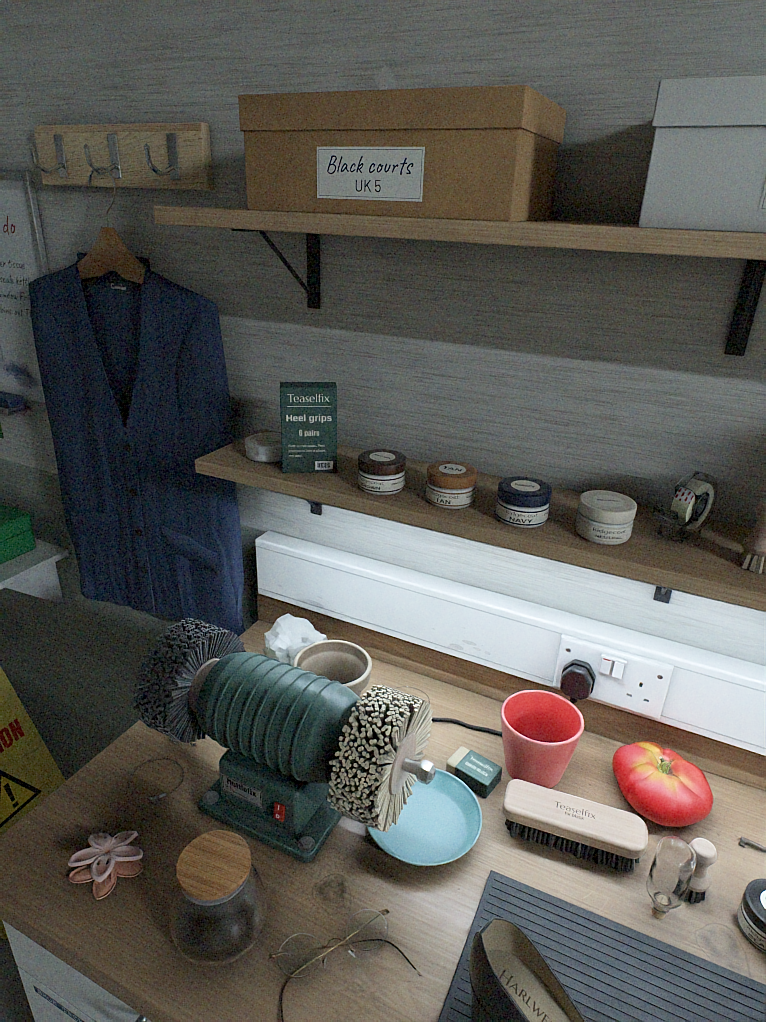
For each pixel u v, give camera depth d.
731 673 0.843
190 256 1.029
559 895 0.759
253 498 1.156
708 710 0.874
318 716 0.747
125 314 1.075
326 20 0.813
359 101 0.644
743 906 0.723
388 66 0.800
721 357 0.755
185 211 0.768
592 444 0.857
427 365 0.919
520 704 0.934
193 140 0.934
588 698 0.950
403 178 0.655
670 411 0.800
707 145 0.539
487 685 1.051
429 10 0.759
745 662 0.863
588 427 0.851
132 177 1.002
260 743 0.765
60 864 0.774
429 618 1.025
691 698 0.878
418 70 0.787
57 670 1.665
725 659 0.868
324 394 0.873
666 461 0.824
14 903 0.730
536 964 0.618
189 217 0.769
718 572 0.700
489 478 0.920
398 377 0.946
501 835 0.829
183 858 0.670
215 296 1.036
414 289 0.888
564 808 0.813
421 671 1.102
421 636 1.045
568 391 0.846
